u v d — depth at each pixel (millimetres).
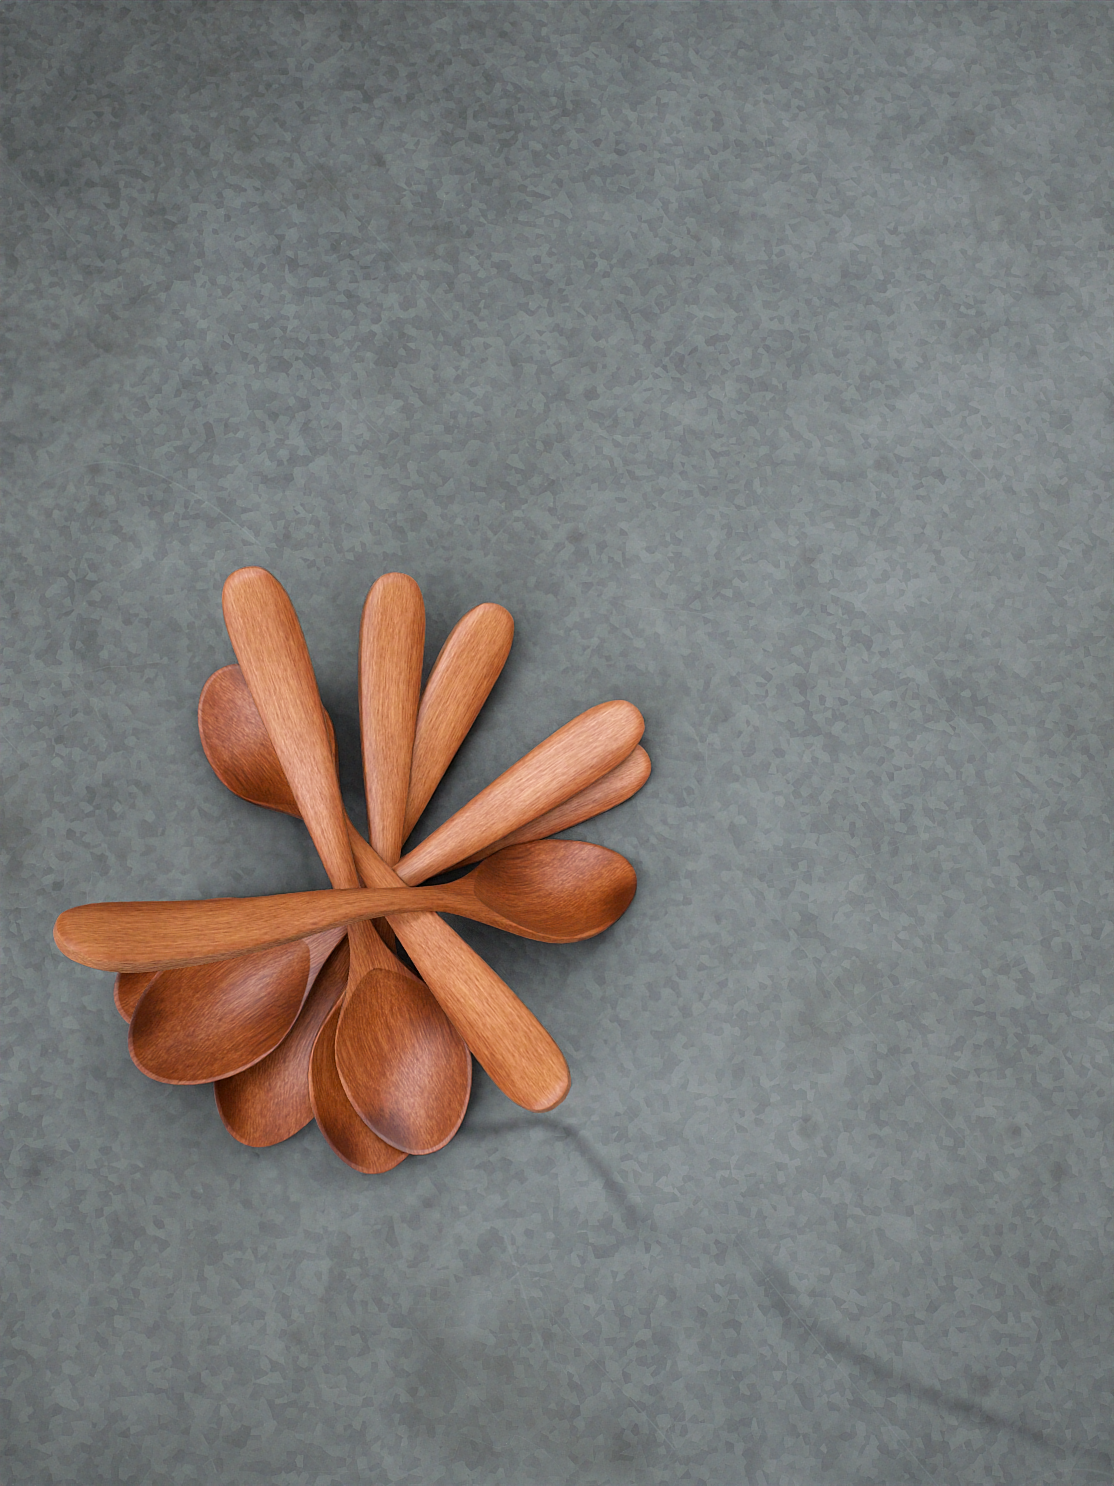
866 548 509
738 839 487
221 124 538
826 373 523
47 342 519
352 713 493
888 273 532
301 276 526
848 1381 452
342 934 445
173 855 481
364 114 541
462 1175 462
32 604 498
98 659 495
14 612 497
